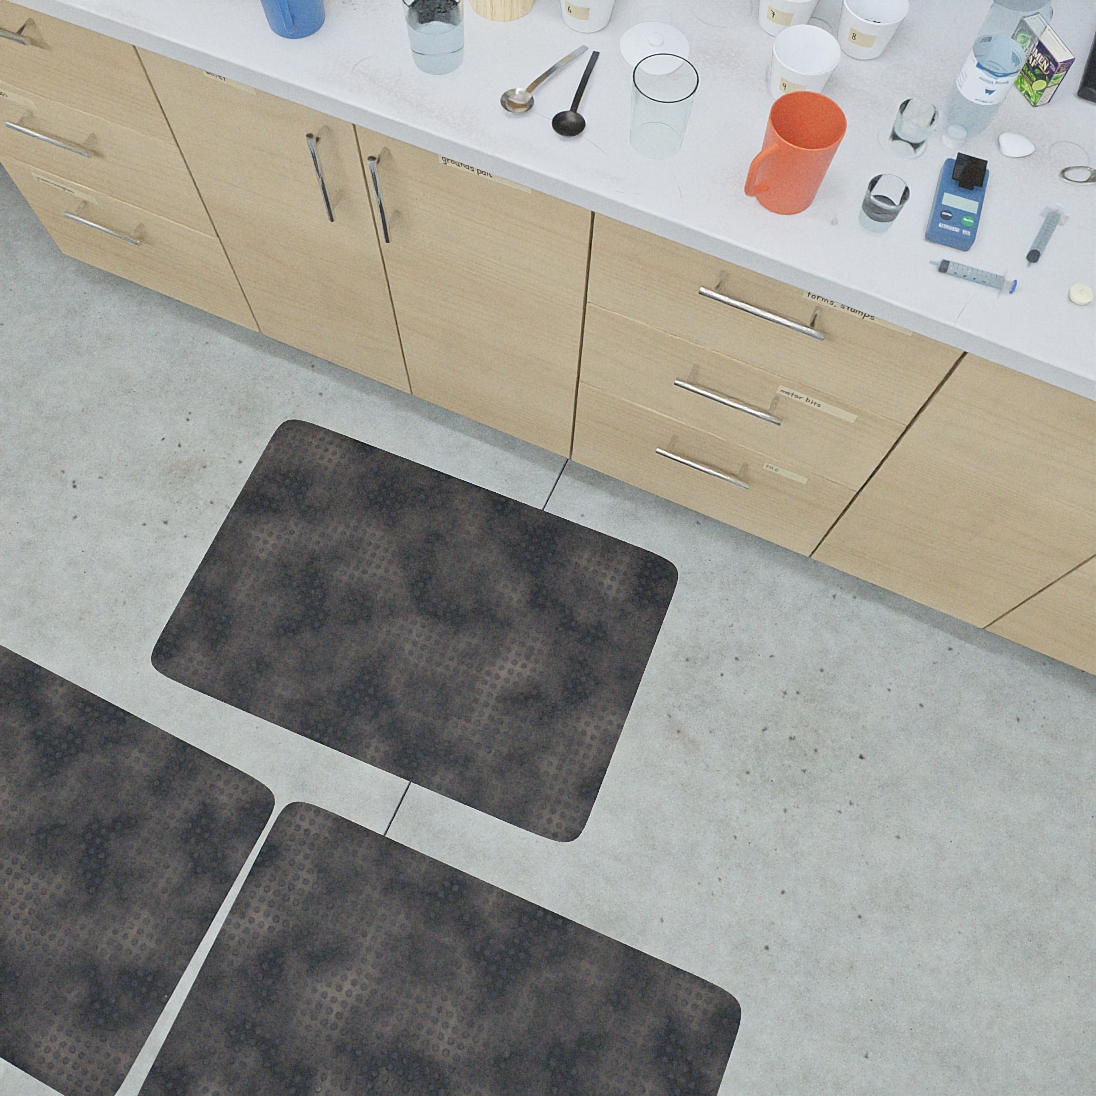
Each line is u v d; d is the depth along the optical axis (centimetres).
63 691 185.9
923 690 189.9
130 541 197.7
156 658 188.9
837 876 177.4
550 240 135.6
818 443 152.1
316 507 200.0
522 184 123.6
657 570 196.8
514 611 193.0
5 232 224.1
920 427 137.5
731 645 192.4
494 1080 163.7
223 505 200.9
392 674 188.0
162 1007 167.2
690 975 170.8
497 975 169.5
